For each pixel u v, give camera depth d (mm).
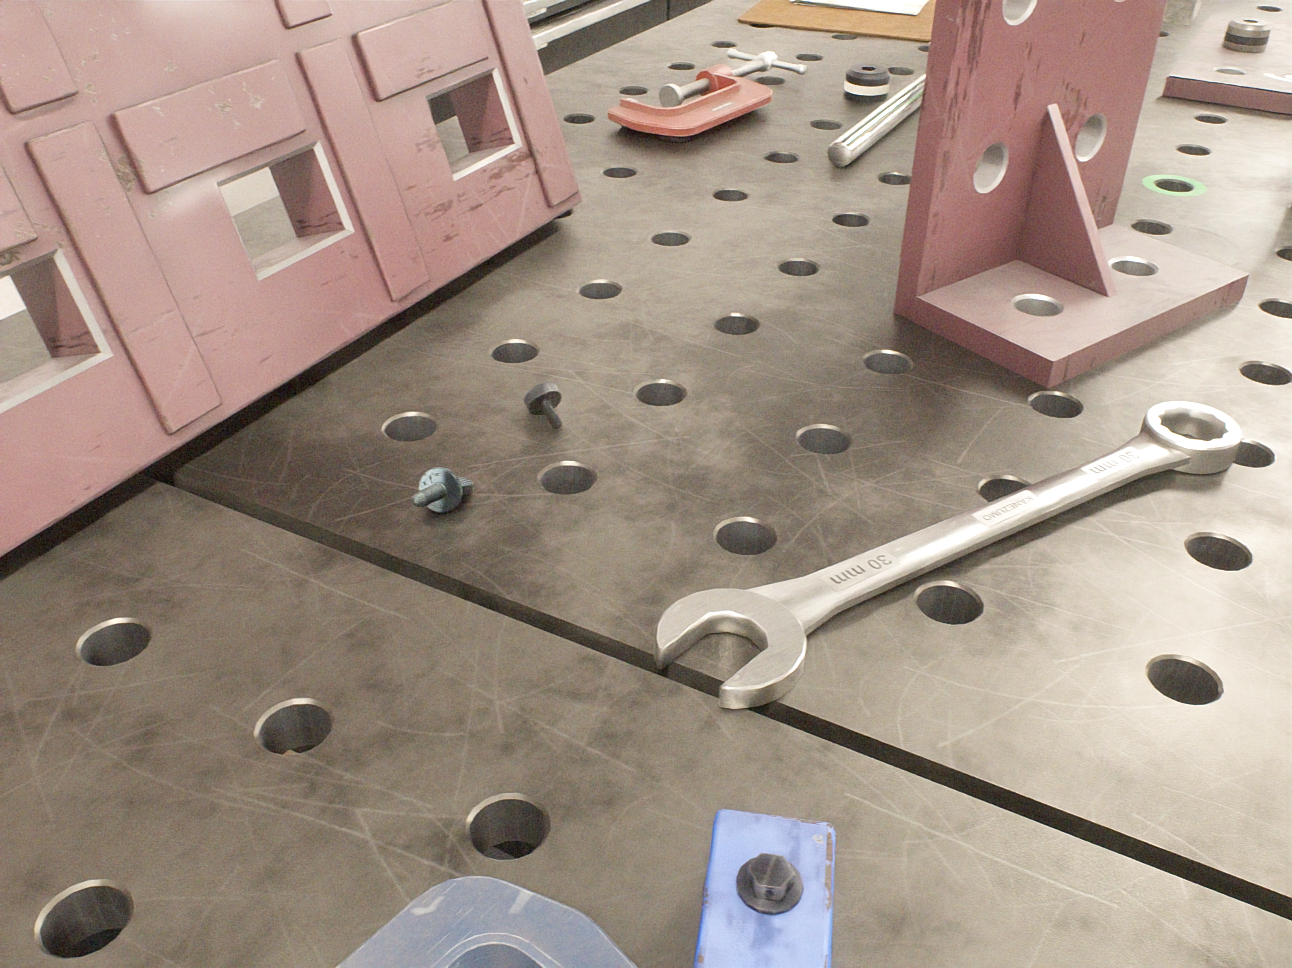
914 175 725
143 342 587
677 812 439
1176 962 391
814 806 442
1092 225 758
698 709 482
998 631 523
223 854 421
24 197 542
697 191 951
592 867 419
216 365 626
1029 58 716
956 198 735
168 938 394
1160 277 785
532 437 649
